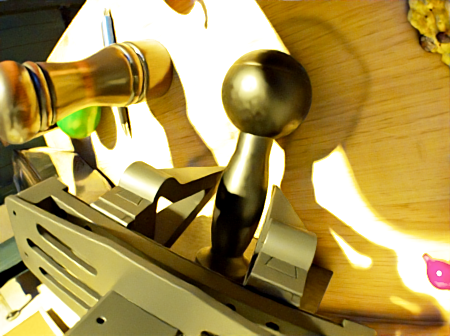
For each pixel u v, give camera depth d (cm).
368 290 19.4
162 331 7.0
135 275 7.0
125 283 7.4
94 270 8.3
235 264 16.4
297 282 8.8
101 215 9.9
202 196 16.0
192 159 25.2
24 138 14.4
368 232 17.8
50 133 45.2
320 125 17.1
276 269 9.2
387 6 11.9
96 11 25.2
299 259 9.5
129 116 28.4
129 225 9.9
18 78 12.8
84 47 28.8
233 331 6.3
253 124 14.1
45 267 9.8
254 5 16.2
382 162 15.5
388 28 12.4
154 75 20.8
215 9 17.9
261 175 15.3
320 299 16.0
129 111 28.1
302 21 15.0
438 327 16.2
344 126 16.1
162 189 11.4
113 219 9.9
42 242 8.9
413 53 12.1
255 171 15.1
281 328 7.7
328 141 17.1
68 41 30.5
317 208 19.6
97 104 19.3
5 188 90.7
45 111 14.8
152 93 21.9
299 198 20.2
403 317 18.2
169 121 25.1
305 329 7.3
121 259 7.0
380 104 14.3
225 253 16.2
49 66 15.0
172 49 21.5
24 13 101.8
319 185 18.8
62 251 8.5
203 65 20.4
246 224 15.5
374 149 15.5
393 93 13.6
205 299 6.4
